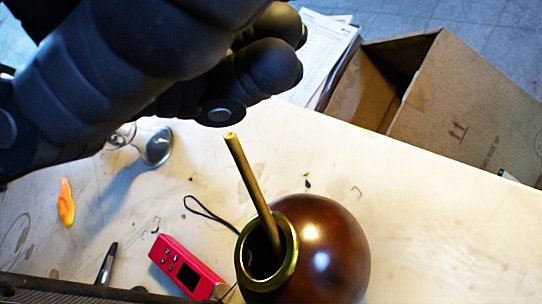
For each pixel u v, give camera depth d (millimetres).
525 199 265
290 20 114
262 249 325
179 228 454
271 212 272
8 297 225
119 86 67
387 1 1478
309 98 1001
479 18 1241
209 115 112
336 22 1036
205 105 108
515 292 251
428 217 298
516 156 818
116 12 60
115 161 586
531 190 265
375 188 331
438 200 298
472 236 276
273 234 265
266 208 256
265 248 327
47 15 76
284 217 264
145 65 64
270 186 397
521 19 1164
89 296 271
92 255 536
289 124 411
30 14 76
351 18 1016
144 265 467
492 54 1178
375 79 1003
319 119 391
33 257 629
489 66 769
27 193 725
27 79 70
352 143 359
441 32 728
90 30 64
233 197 422
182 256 409
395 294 292
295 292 251
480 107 776
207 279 379
